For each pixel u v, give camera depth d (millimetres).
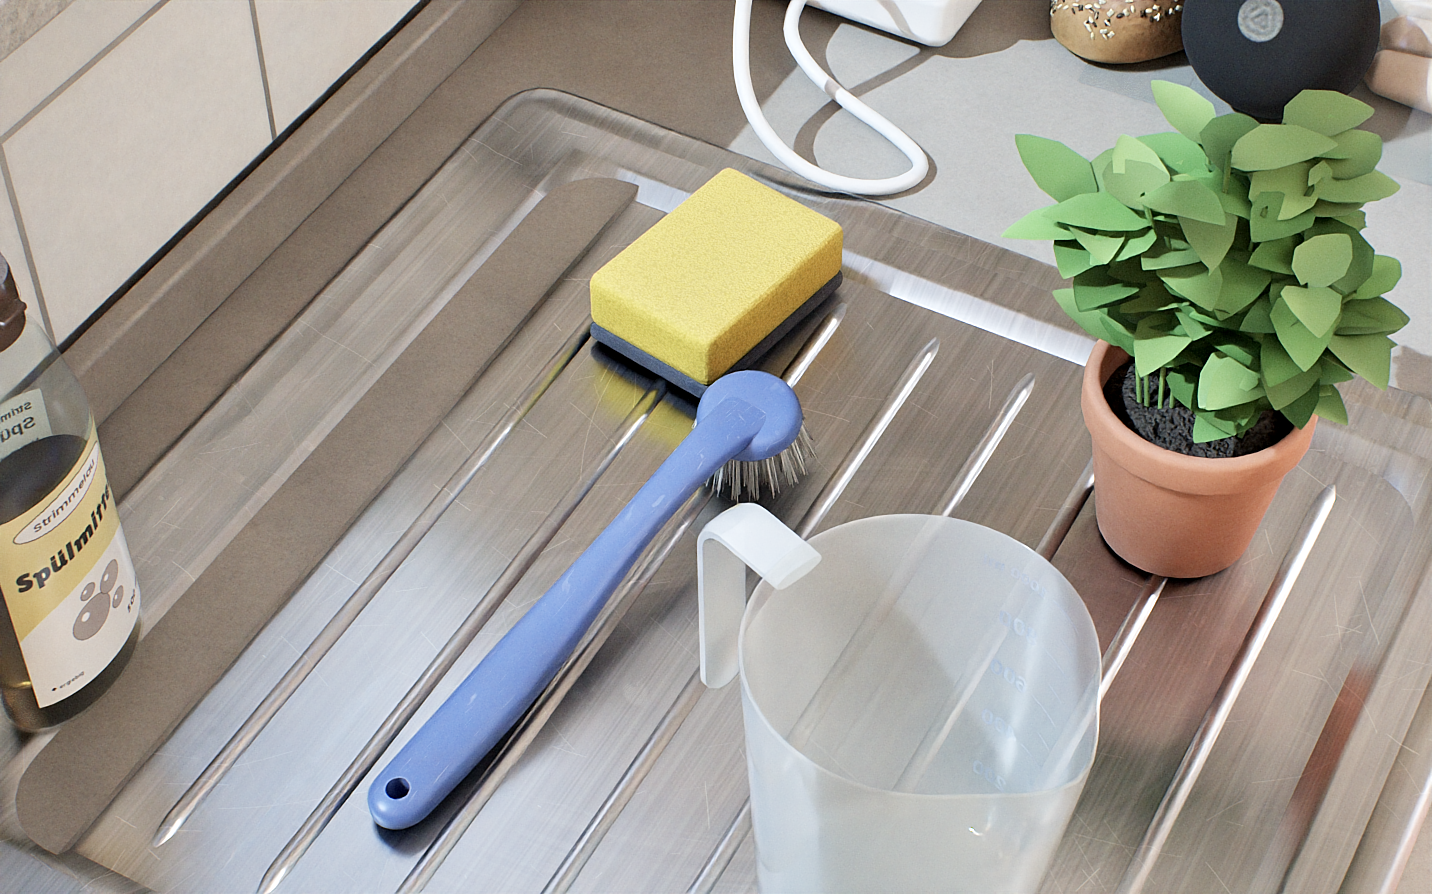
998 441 1024
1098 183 878
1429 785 905
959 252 1092
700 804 896
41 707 881
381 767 901
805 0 1185
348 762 902
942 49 1195
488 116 1147
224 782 894
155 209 1013
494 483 998
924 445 1021
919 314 1074
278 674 928
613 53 1182
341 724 914
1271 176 862
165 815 883
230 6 1009
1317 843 887
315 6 1067
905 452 1018
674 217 1053
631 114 1152
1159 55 1182
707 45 1189
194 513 972
